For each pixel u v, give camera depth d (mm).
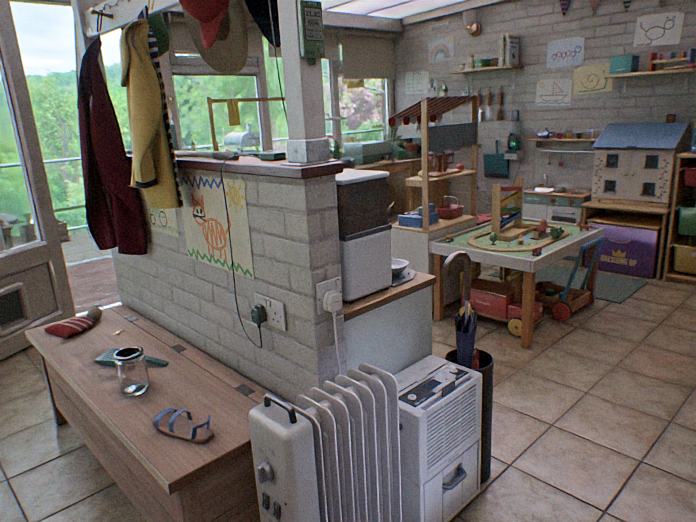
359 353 1553
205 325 1874
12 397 2550
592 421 2116
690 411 2147
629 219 3849
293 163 1296
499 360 2654
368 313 1551
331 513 1286
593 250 3204
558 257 2786
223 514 1384
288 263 1406
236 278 1629
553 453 1938
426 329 1772
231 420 1463
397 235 3245
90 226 2100
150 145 1634
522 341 2770
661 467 1835
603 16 3889
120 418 1503
